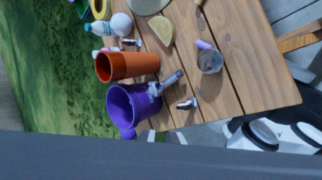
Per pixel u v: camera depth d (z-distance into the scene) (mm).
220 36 530
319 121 836
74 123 3637
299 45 593
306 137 753
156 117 803
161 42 692
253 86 495
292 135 759
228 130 1147
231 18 498
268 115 966
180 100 686
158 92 638
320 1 866
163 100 750
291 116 909
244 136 622
